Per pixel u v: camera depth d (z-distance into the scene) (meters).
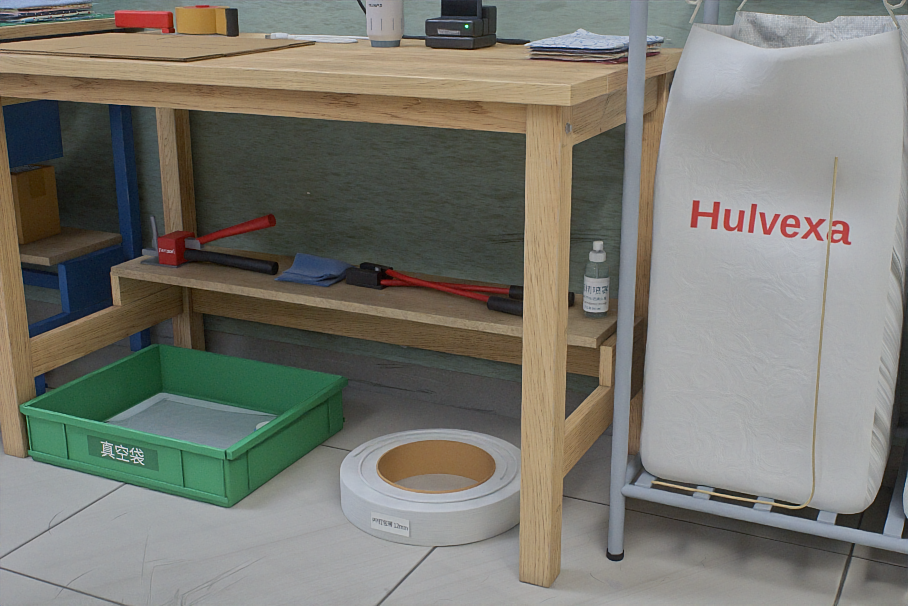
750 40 1.895
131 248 2.576
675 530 1.884
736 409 1.690
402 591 1.708
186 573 1.757
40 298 2.836
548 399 1.626
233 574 1.753
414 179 2.287
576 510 1.952
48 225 2.554
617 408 1.714
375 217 2.350
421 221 2.305
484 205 2.234
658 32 1.998
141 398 2.404
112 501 1.986
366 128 2.303
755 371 1.661
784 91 1.476
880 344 1.565
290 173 2.412
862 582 1.728
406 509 1.822
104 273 2.511
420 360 2.396
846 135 1.485
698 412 1.708
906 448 1.868
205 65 1.712
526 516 1.695
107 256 2.513
